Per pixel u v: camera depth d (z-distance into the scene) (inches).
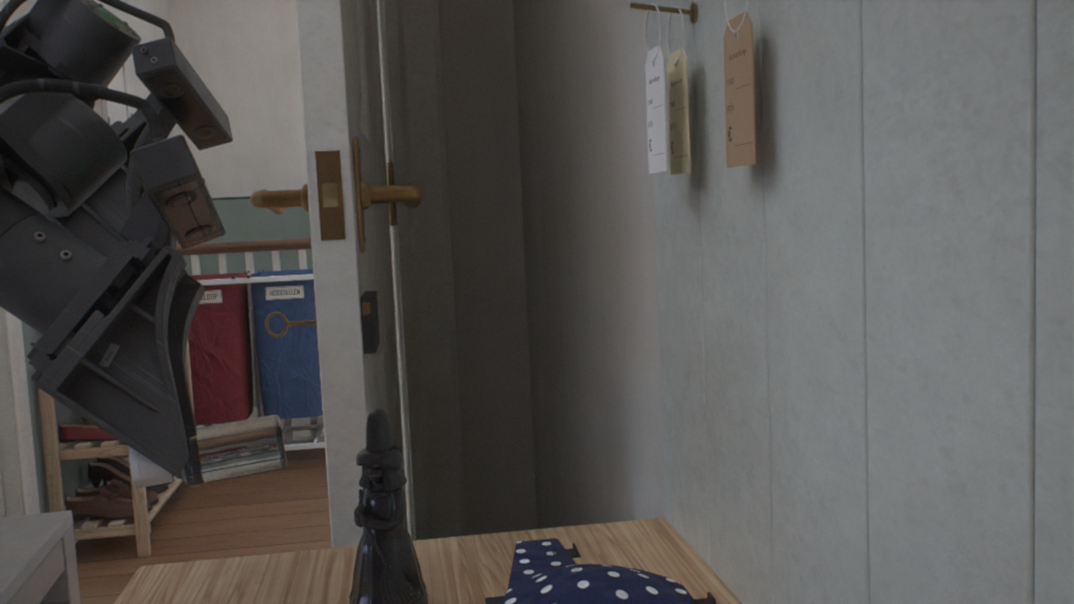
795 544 21.66
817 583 20.61
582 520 51.95
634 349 38.13
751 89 21.10
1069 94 12.14
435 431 68.32
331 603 26.83
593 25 42.03
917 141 15.69
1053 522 12.92
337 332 34.79
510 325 69.12
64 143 22.57
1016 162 13.24
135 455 21.38
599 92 41.63
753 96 21.05
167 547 122.00
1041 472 13.10
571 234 50.18
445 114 67.16
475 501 69.90
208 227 24.31
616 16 37.83
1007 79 13.33
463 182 67.75
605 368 43.77
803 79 19.82
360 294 35.37
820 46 18.96
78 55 28.68
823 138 19.07
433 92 66.21
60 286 21.24
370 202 36.46
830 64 18.58
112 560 118.19
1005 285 13.64
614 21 38.20
